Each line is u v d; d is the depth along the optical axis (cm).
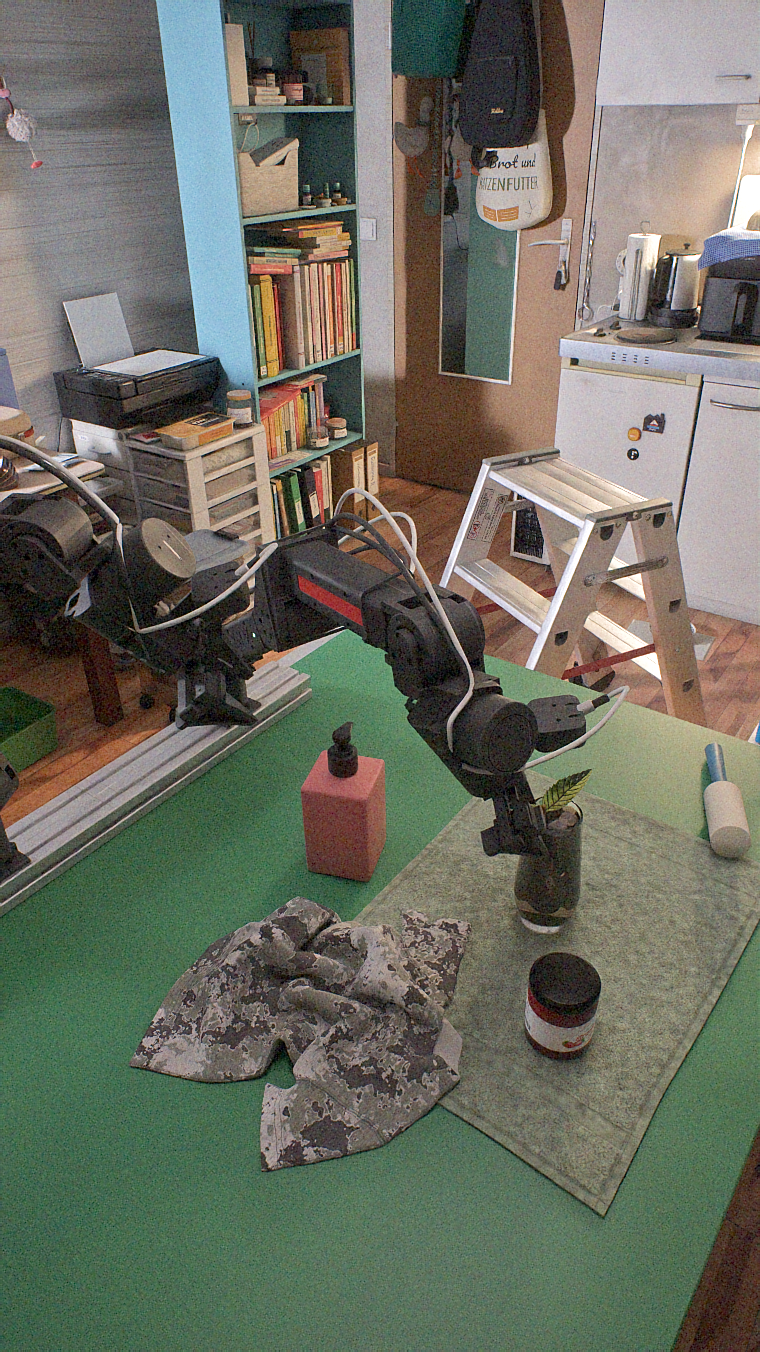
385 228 370.4
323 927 96.9
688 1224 72.0
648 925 97.8
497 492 213.3
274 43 285.0
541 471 208.0
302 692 135.9
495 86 297.4
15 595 298.3
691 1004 89.2
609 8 265.3
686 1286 68.2
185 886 104.4
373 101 349.0
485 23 293.7
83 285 284.8
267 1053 85.2
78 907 101.8
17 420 222.4
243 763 124.0
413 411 402.2
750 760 122.9
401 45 316.8
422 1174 75.7
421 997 85.4
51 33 252.9
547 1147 77.1
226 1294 68.2
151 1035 87.1
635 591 204.6
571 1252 70.4
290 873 105.9
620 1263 69.6
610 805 114.8
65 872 106.6
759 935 97.0
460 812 114.1
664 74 264.9
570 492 196.2
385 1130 78.6
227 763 124.0
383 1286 68.5
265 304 286.0
